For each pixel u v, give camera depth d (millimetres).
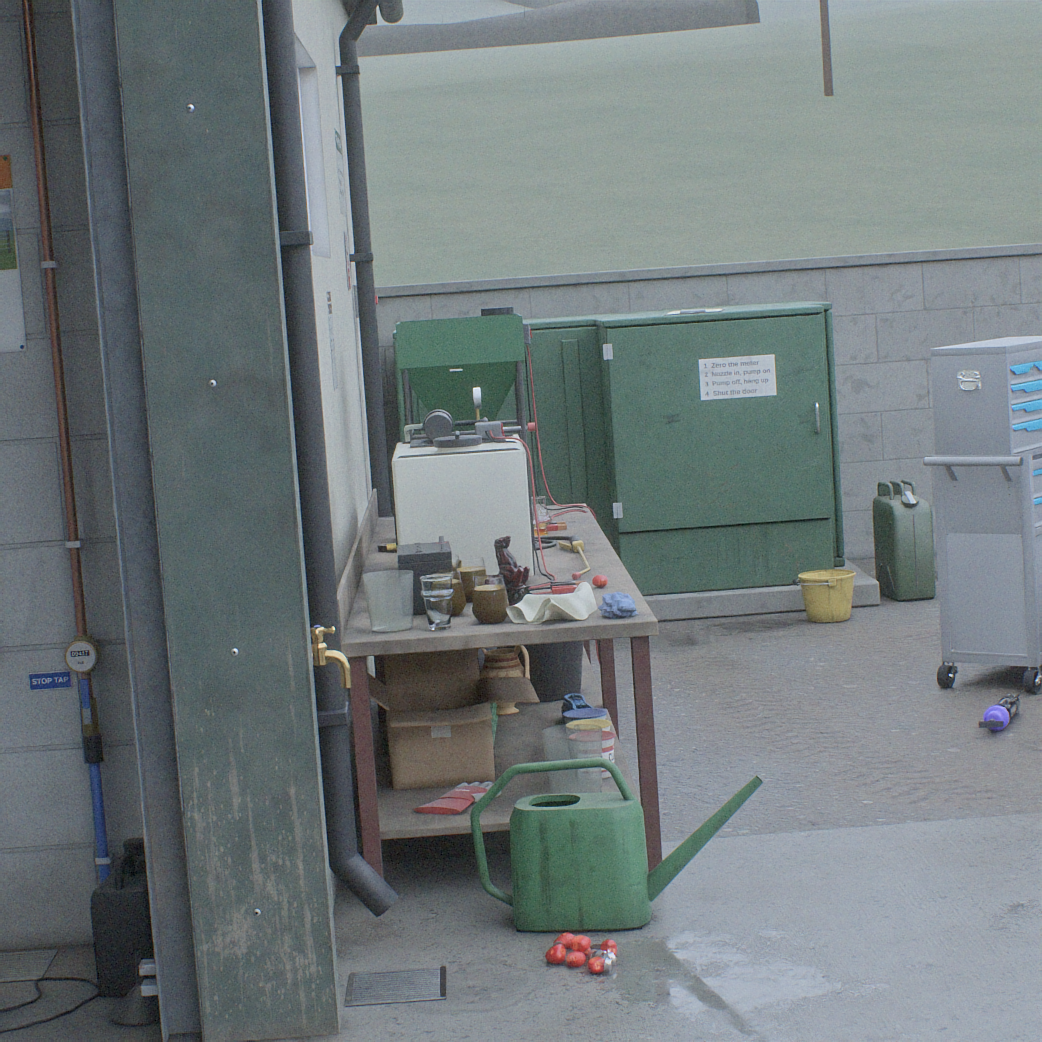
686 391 8525
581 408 8945
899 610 8478
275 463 3967
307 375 4442
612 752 5306
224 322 3936
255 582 3990
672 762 6153
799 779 5849
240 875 4051
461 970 4424
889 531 8708
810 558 8636
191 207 3910
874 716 6577
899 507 8654
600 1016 4093
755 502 8583
